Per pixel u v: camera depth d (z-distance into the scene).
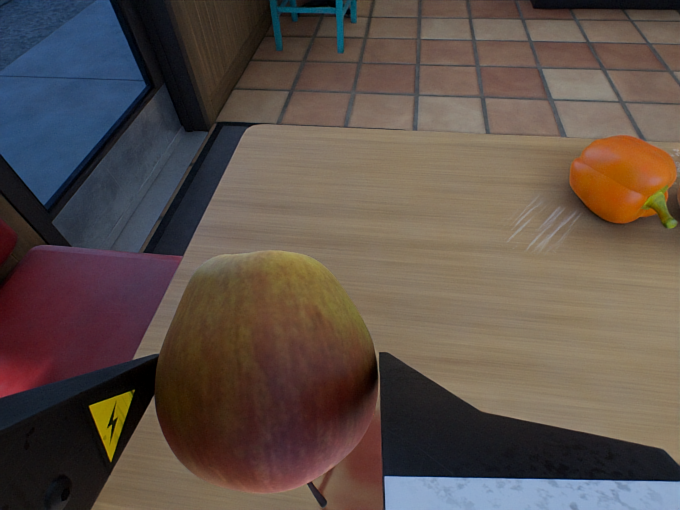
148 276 0.761
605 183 0.382
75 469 0.081
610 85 2.002
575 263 0.383
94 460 0.086
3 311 0.723
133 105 1.519
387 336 0.342
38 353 0.668
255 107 1.991
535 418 0.296
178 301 0.372
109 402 0.091
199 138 1.832
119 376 0.096
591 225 0.413
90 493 0.085
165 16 1.489
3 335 0.692
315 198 0.454
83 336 0.685
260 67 2.254
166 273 0.764
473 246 0.401
